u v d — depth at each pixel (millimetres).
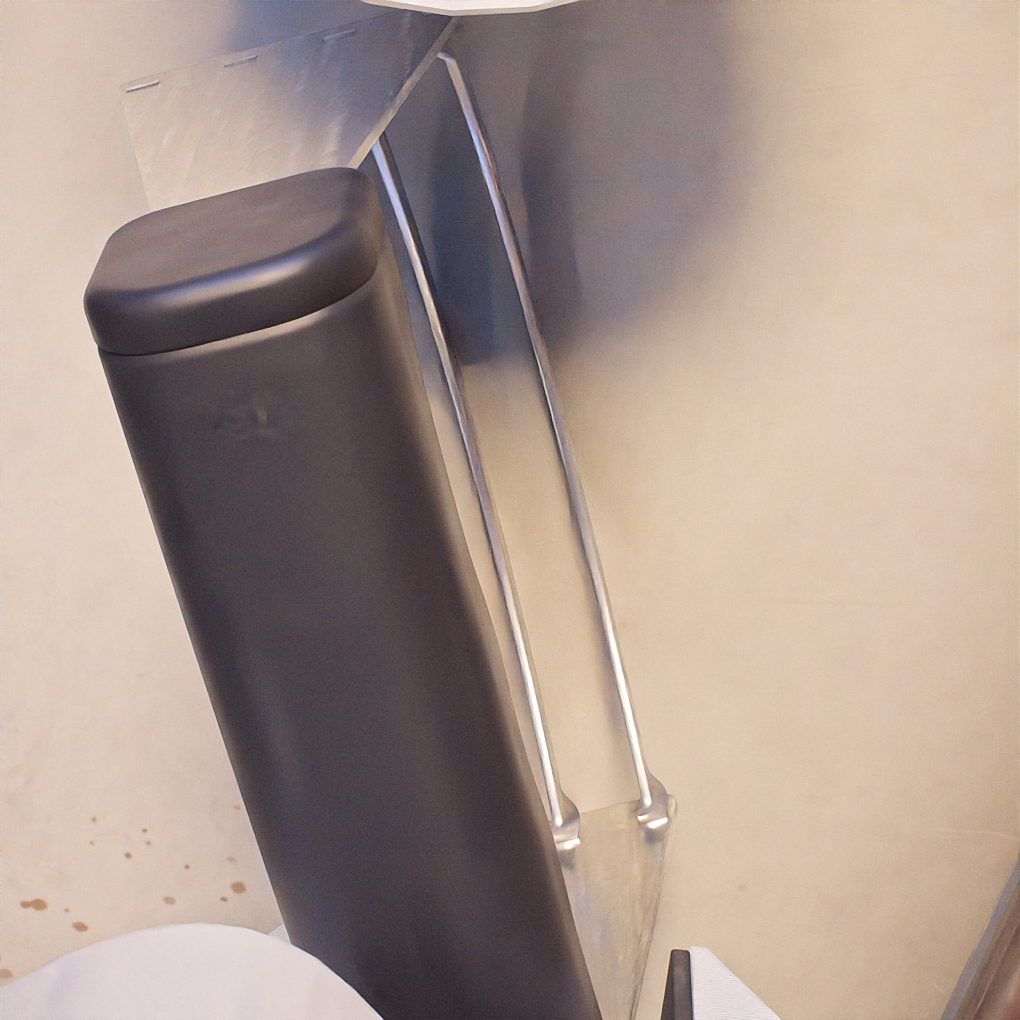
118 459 340
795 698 355
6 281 330
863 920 369
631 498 343
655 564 347
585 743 357
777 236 329
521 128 324
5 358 334
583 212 328
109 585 347
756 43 320
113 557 345
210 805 360
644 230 329
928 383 337
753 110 323
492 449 340
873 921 369
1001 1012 369
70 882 364
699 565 347
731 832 363
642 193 327
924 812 362
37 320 332
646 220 328
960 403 338
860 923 369
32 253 329
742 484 342
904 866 365
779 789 360
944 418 339
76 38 318
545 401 338
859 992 373
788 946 370
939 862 365
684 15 318
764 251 330
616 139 324
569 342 335
